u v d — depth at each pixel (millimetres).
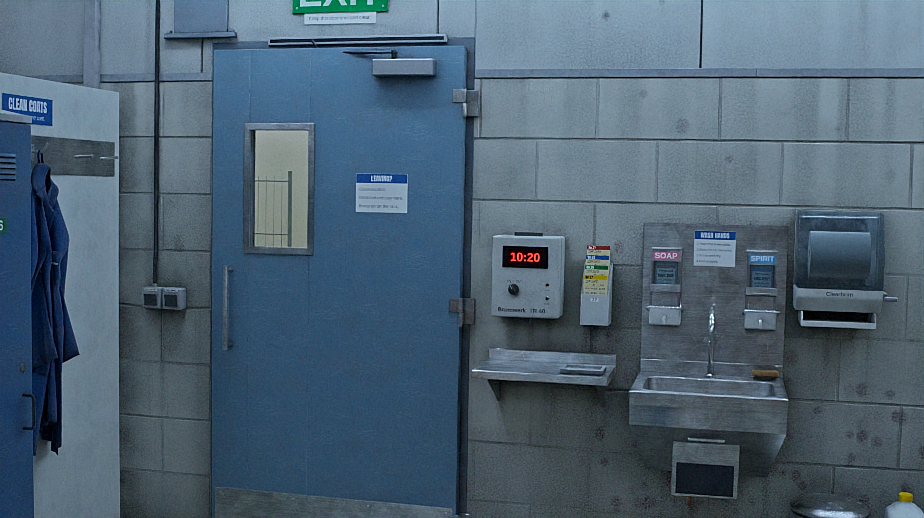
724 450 3625
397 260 4263
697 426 3640
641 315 4101
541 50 4138
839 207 3917
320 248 4335
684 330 4063
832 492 3973
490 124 4199
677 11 4011
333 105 4292
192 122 4493
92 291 4377
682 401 3646
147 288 4523
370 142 4264
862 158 3885
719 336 4034
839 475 3961
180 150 4512
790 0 3915
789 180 3949
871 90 3866
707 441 3648
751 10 3949
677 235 4051
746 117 3973
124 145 4572
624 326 4118
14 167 3122
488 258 4228
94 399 4412
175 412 4581
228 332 4449
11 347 3138
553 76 4128
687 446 3654
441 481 4268
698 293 4044
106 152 4436
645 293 4090
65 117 4156
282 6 4374
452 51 4168
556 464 4207
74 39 4603
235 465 4473
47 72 4642
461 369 4277
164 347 4576
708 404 3626
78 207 4263
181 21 4462
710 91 3999
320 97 4303
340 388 4346
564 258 4148
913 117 3837
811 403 3971
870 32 3856
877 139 3870
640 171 4074
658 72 4035
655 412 3671
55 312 3971
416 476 4291
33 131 3965
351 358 4329
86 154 4297
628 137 4078
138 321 4599
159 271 4564
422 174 4221
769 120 3955
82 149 4268
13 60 4679
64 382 4205
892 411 3905
